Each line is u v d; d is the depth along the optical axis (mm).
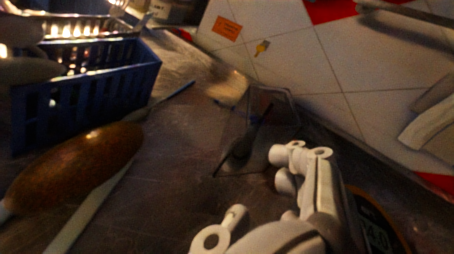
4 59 101
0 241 105
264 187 187
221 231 68
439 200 212
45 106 140
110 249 116
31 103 187
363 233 57
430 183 226
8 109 177
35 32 170
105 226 124
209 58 377
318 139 277
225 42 382
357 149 251
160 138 201
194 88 310
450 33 212
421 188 219
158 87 281
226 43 381
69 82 143
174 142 201
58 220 120
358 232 55
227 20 370
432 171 231
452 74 180
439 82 185
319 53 288
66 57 194
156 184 158
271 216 164
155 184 158
